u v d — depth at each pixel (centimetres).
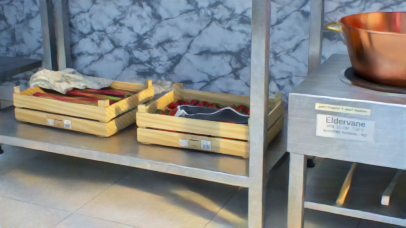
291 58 223.2
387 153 153.5
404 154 151.7
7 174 221.9
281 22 221.0
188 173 175.1
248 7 224.8
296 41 220.6
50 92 228.4
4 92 289.2
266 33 153.9
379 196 172.8
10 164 231.0
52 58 263.4
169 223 184.5
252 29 154.5
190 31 237.8
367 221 184.0
